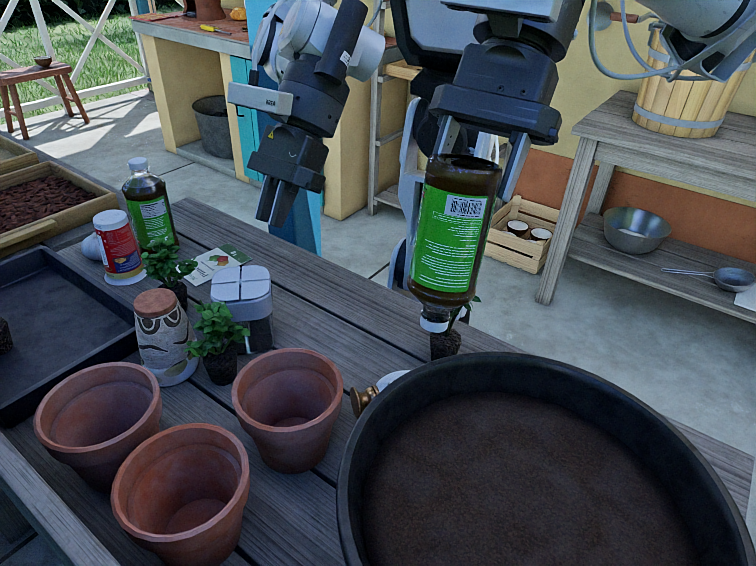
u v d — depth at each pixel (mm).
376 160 2554
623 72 2076
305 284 854
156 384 535
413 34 850
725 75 585
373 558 408
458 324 783
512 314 2096
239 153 2915
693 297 1831
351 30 611
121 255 812
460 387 549
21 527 1295
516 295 2201
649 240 1939
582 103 2226
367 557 409
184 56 3095
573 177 1823
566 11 429
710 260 2030
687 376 1839
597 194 2279
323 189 2597
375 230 2609
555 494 459
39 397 618
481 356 542
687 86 1575
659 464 478
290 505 539
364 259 2392
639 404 494
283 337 748
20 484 397
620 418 509
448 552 413
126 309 734
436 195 447
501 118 446
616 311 2132
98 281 843
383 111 2610
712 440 621
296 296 828
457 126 498
